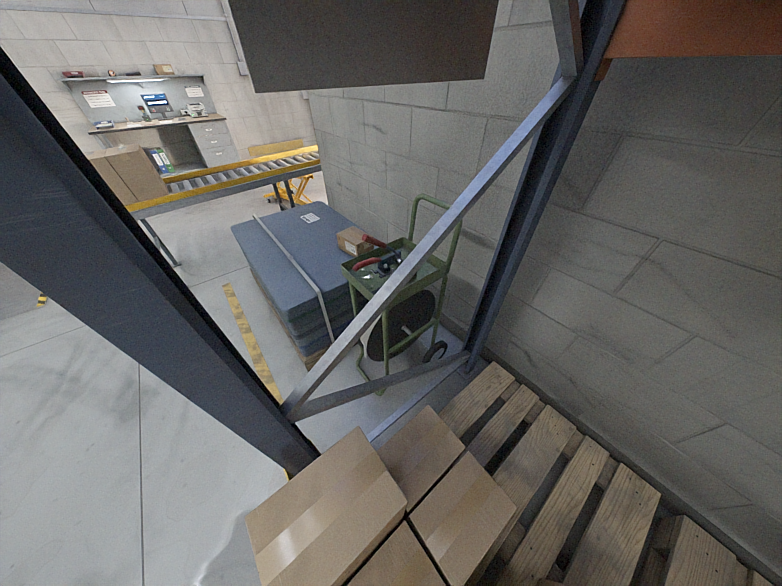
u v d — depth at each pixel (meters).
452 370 1.383
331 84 0.331
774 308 0.604
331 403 0.696
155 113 3.637
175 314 0.282
